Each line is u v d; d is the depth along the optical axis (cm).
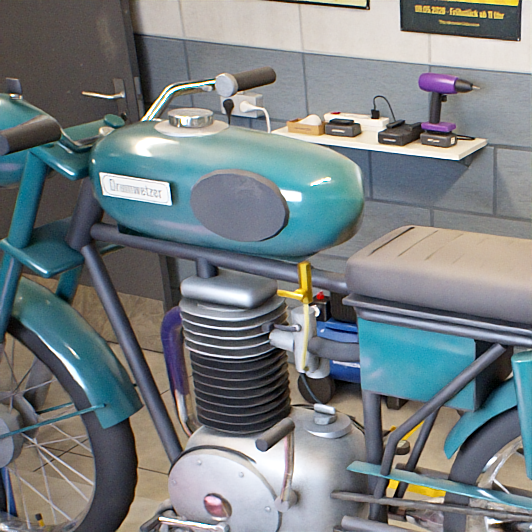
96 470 227.0
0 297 207.7
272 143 183.7
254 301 194.8
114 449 223.9
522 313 166.2
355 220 184.6
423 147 373.4
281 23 398.8
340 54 395.0
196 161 179.7
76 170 189.7
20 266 204.7
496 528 214.6
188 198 180.9
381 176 407.8
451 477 195.5
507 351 190.1
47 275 200.8
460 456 192.9
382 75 391.8
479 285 167.6
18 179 203.1
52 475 373.7
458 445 186.9
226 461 200.9
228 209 178.2
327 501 200.8
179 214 182.9
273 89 410.8
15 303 215.7
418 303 173.2
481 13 368.8
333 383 420.0
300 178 176.6
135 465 229.0
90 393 216.7
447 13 373.2
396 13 380.9
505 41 370.2
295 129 387.6
